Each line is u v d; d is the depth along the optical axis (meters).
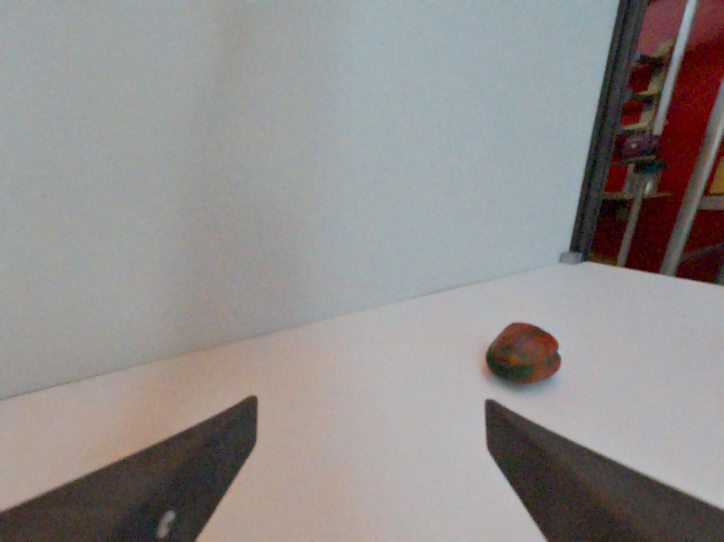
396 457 0.233
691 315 0.437
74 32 0.289
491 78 0.517
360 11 0.394
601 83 0.646
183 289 0.396
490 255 0.650
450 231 0.578
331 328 0.471
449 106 0.496
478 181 0.572
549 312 0.478
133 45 0.309
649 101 1.591
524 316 0.469
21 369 0.346
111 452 0.257
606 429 0.247
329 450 0.243
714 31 1.365
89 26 0.292
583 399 0.282
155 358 0.406
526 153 0.608
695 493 0.194
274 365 0.375
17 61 0.279
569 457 0.052
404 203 0.512
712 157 0.984
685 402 0.271
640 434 0.240
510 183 0.612
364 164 0.459
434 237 0.564
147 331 0.392
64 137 0.306
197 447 0.056
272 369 0.367
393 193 0.496
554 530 0.051
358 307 0.532
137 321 0.384
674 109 1.530
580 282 0.611
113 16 0.297
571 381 0.309
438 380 0.324
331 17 0.381
